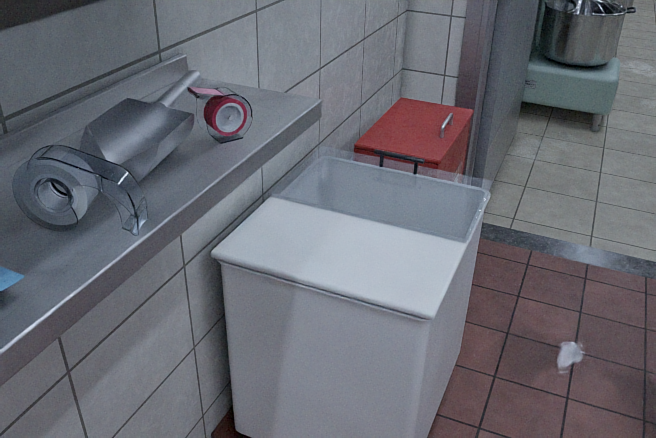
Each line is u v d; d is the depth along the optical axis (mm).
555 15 3160
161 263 1095
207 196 700
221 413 1458
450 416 1643
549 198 2666
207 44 1073
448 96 2175
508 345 1881
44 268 562
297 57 1408
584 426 1620
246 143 800
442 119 1809
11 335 486
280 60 1336
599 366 1811
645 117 3502
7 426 835
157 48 953
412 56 2159
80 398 968
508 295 2089
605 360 1832
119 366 1046
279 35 1306
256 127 844
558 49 3202
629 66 4320
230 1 1108
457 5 2018
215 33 1088
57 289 537
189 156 764
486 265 2234
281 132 837
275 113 888
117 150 742
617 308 2041
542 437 1588
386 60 2007
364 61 1819
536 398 1702
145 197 676
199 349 1292
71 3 777
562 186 2762
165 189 692
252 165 782
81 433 989
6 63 709
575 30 3112
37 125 755
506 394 1713
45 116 773
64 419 943
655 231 2457
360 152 1661
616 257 2295
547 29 3235
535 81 3297
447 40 2085
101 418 1030
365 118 1943
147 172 681
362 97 1874
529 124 3361
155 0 923
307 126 912
